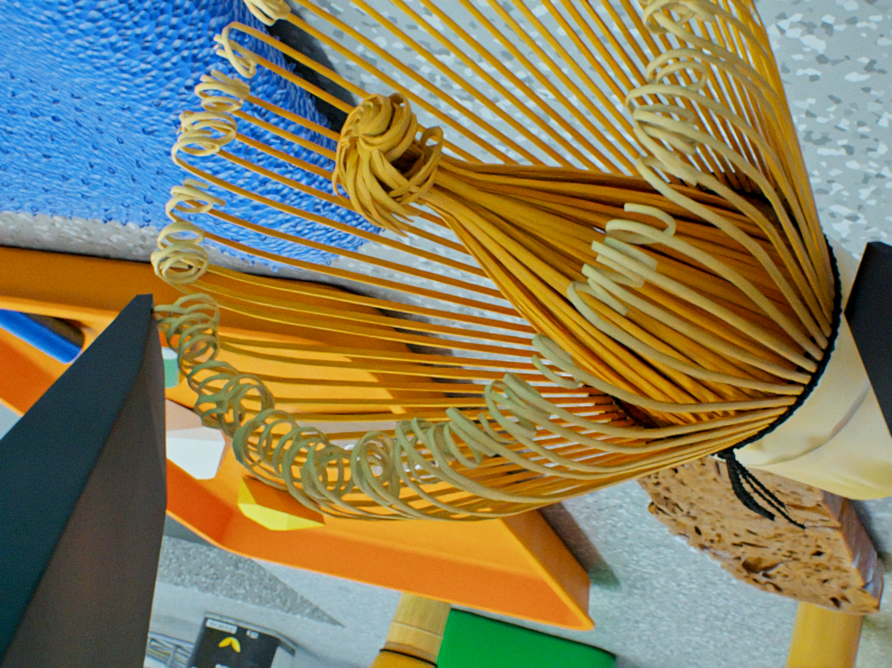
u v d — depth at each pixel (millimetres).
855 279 137
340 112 298
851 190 267
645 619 690
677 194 90
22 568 82
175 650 1285
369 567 685
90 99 264
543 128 146
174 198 124
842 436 150
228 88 126
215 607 1144
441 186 112
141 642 112
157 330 126
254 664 1159
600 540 571
